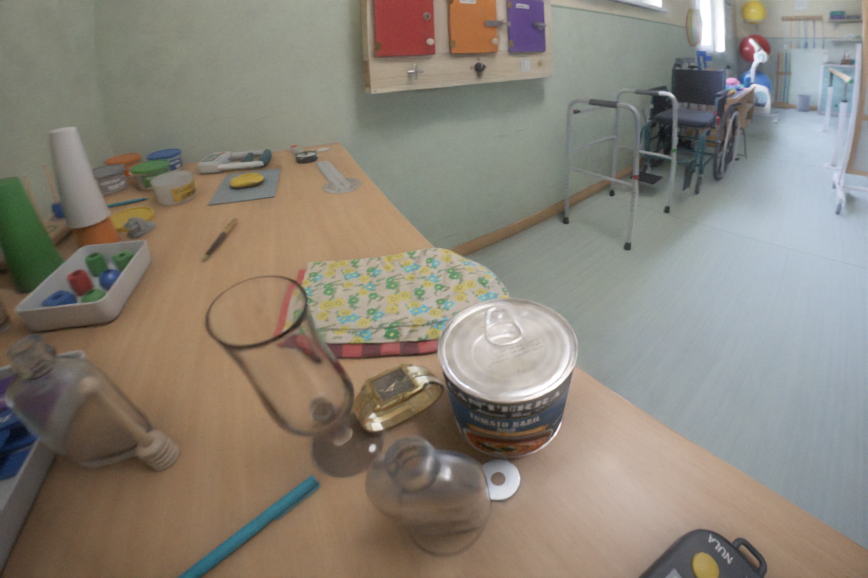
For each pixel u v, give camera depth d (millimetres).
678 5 2703
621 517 71
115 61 552
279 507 65
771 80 4240
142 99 610
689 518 62
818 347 502
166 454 70
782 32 4004
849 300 615
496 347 151
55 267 175
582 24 1755
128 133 582
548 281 1142
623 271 1150
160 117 646
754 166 2057
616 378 624
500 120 1433
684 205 1658
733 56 4495
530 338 157
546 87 1602
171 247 317
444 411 161
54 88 349
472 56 1209
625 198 1861
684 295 929
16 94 248
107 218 281
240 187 561
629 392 566
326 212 509
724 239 1236
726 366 566
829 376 400
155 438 73
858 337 467
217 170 640
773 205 1434
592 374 653
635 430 130
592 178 1946
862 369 370
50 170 308
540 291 1081
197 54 710
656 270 1118
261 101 842
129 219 318
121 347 137
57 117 352
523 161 1543
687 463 95
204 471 73
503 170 1468
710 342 675
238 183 559
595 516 74
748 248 1117
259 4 813
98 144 491
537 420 116
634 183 1274
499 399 111
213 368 156
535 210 1634
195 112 714
